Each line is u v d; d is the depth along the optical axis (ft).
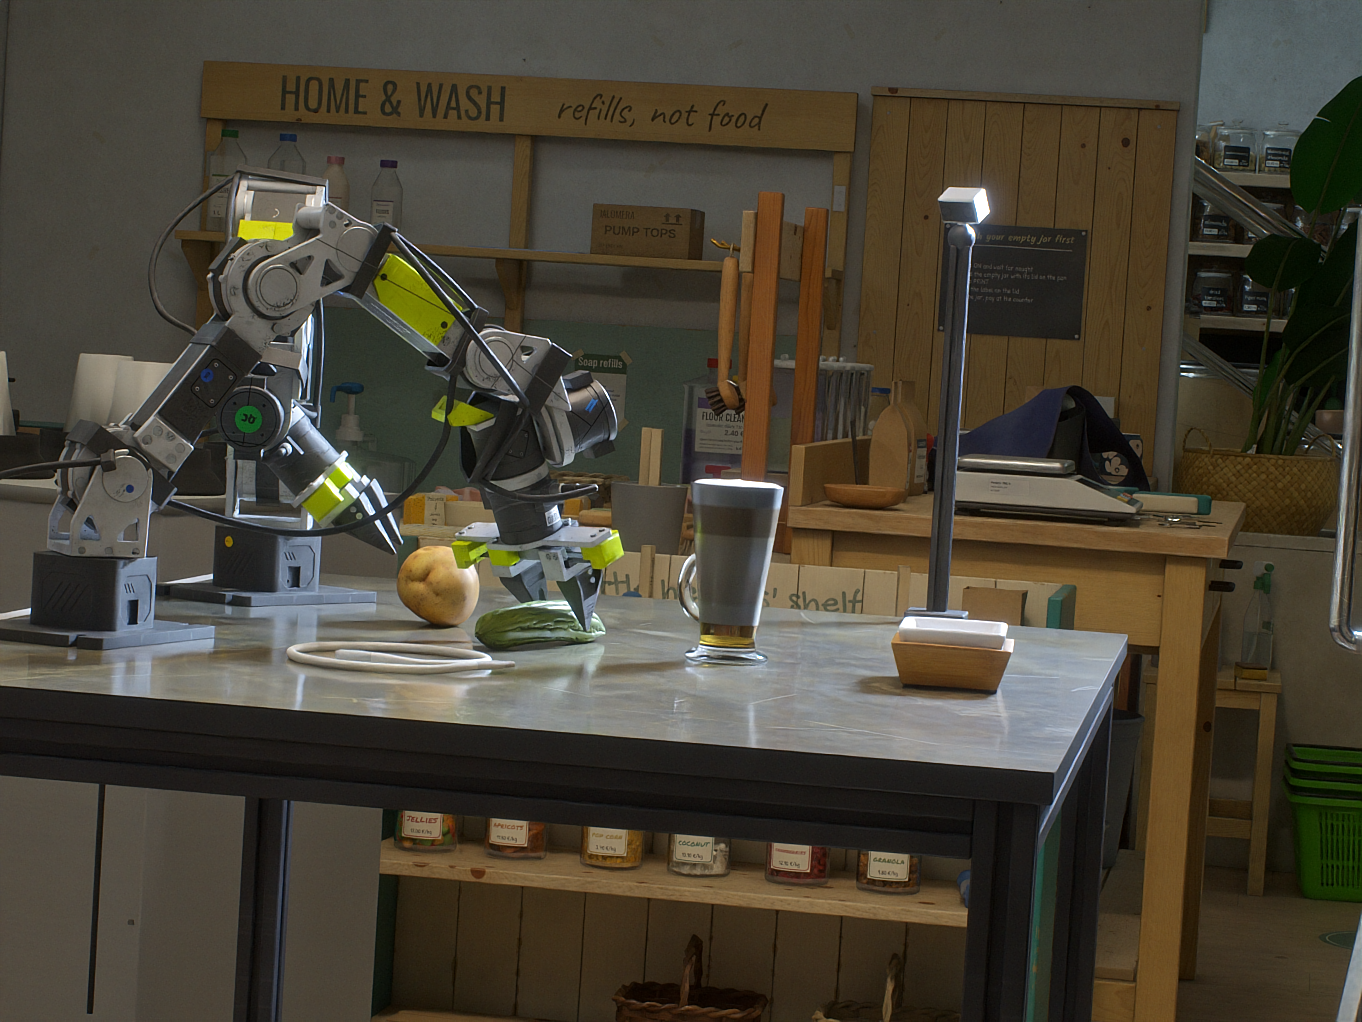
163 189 28.120
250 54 27.942
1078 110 26.716
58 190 28.282
